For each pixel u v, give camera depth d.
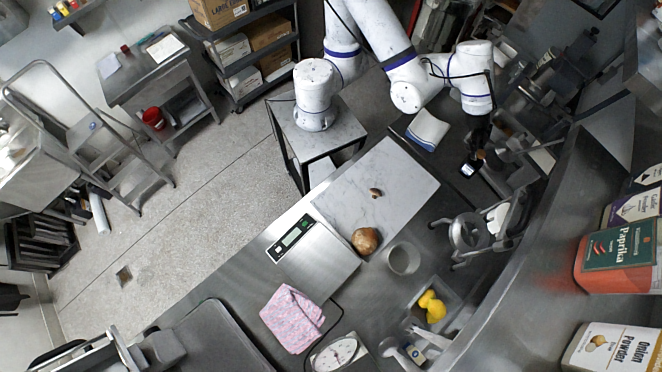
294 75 0.866
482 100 0.563
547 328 0.239
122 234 1.745
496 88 1.207
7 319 1.025
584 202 0.313
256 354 0.650
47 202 1.312
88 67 1.289
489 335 0.243
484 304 0.284
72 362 0.342
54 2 0.885
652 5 0.479
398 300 0.783
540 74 1.095
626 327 0.174
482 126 0.618
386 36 0.521
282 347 0.719
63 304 1.459
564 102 1.060
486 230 0.722
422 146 1.025
